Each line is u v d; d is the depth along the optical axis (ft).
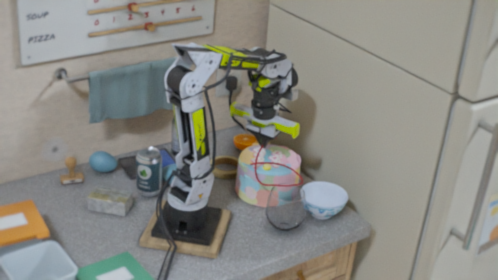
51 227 5.554
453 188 5.297
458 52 4.940
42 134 6.116
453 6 4.876
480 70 4.824
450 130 5.176
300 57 6.491
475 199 5.261
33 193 5.960
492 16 4.629
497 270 6.426
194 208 5.379
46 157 6.242
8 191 5.956
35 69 5.802
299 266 5.856
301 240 5.646
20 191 5.971
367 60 5.752
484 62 4.796
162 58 6.481
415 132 5.480
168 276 5.139
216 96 7.023
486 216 5.798
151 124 6.747
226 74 4.954
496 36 4.738
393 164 5.773
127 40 6.136
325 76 6.252
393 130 5.684
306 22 6.311
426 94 5.292
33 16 5.537
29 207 5.265
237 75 7.054
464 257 5.905
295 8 6.385
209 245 5.403
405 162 5.650
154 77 6.257
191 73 4.856
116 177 6.285
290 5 6.435
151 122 6.736
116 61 6.218
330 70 6.176
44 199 5.894
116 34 6.047
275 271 5.451
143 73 6.154
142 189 5.991
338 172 6.407
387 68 5.579
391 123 5.685
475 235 5.841
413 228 5.739
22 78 5.770
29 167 6.186
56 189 6.042
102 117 6.116
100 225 5.631
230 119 7.290
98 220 5.689
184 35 6.453
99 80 5.937
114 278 5.015
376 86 5.734
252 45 7.015
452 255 5.761
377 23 5.555
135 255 5.327
